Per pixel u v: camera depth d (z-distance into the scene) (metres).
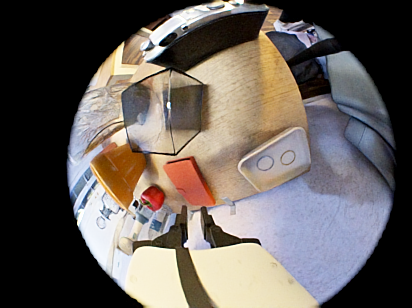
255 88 0.099
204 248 0.192
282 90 0.095
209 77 0.089
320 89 0.493
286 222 0.156
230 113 0.123
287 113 0.116
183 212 0.090
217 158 0.171
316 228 0.106
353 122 0.072
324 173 0.169
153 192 0.208
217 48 0.054
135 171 0.133
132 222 0.730
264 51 0.058
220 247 0.056
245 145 0.154
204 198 0.225
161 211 0.279
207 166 0.182
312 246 0.086
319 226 0.104
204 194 0.214
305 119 0.116
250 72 0.084
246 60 0.072
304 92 0.580
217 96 0.108
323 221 0.105
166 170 0.172
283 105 0.109
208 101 0.112
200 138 0.147
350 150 0.131
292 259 0.090
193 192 0.212
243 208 0.244
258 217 0.202
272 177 0.190
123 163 0.099
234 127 0.136
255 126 0.134
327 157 0.187
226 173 0.192
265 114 0.121
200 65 0.075
